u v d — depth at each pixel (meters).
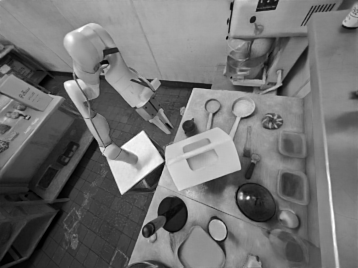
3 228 1.423
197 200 0.672
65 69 3.111
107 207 1.643
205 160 0.506
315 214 0.513
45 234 1.675
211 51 1.502
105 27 1.687
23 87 1.246
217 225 0.523
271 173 0.650
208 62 1.644
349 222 0.213
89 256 1.449
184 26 1.356
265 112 0.798
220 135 0.518
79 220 1.653
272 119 0.753
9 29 2.420
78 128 2.077
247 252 0.545
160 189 0.740
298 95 0.936
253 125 0.779
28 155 1.782
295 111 0.759
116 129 2.193
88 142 1.894
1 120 1.477
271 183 0.631
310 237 0.512
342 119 0.282
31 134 1.282
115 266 1.353
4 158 1.207
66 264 1.467
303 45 0.828
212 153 0.504
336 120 0.284
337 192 0.232
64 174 1.738
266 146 0.711
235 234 0.579
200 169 0.498
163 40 1.578
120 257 1.377
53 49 2.527
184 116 0.925
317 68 0.352
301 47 0.841
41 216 1.632
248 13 0.748
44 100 1.405
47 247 1.598
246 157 0.709
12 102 1.523
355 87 0.306
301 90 0.912
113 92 2.661
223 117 0.849
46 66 3.310
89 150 2.125
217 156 0.490
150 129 2.028
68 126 2.165
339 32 0.386
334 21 0.409
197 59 1.658
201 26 1.303
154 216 0.686
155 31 1.509
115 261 1.372
